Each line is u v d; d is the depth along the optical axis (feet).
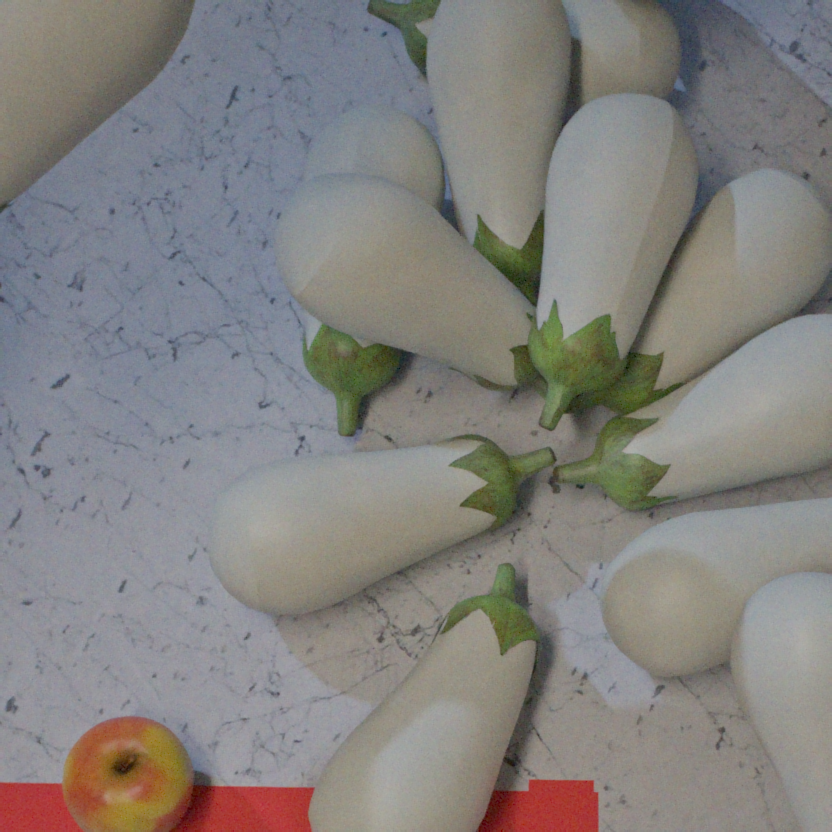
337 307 2.541
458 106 2.762
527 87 2.736
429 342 2.654
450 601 2.772
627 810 2.656
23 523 2.807
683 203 2.683
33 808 2.640
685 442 2.687
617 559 2.608
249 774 2.665
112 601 2.762
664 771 2.678
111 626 2.747
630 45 2.865
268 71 3.127
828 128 3.105
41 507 2.817
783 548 2.581
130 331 2.935
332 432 2.874
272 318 2.948
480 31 2.701
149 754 2.497
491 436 2.877
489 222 2.824
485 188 2.803
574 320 2.613
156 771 2.484
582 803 2.657
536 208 2.832
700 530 2.566
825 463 2.747
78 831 2.628
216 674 2.722
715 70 3.145
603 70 2.881
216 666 2.726
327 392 2.900
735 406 2.671
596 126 2.652
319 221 2.492
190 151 3.064
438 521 2.655
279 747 2.681
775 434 2.671
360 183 2.523
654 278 2.676
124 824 2.479
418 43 3.006
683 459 2.694
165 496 2.828
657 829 2.646
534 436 2.878
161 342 2.928
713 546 2.544
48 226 3.005
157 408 2.884
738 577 2.537
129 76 1.953
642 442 2.693
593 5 2.879
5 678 2.713
